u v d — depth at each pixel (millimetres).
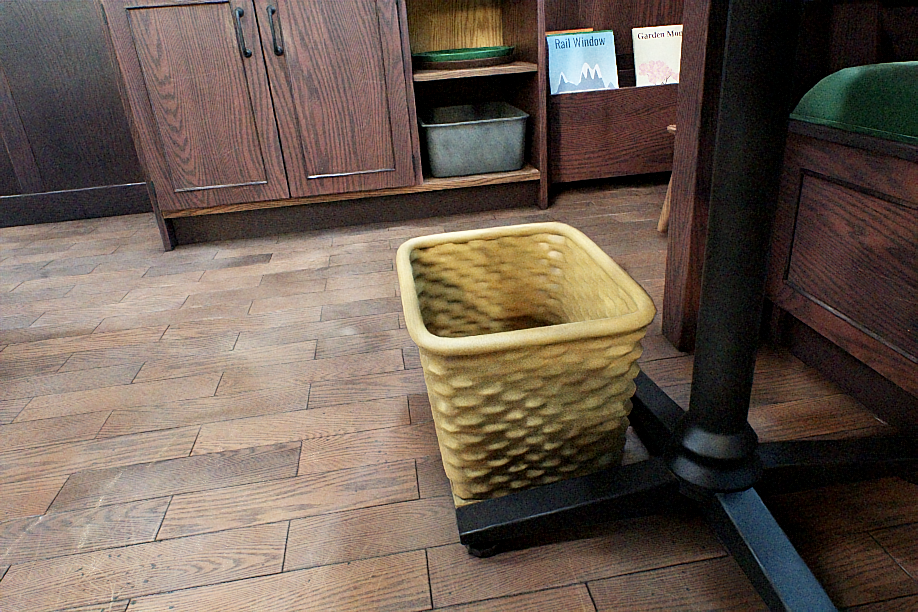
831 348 870
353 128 1578
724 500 597
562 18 1976
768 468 637
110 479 793
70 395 994
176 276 1469
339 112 1557
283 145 1569
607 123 1820
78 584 640
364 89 1544
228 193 1596
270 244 1646
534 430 663
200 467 803
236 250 1618
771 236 532
